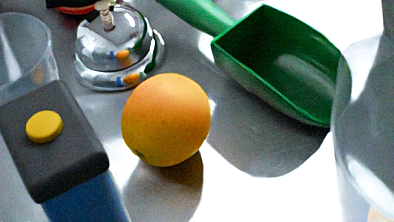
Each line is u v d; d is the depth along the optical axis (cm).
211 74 55.8
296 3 60.2
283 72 54.1
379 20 57.3
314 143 49.5
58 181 31.1
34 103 34.3
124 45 54.3
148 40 56.0
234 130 51.5
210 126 52.1
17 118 33.8
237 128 51.5
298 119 48.8
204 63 56.8
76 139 32.3
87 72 56.1
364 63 54.2
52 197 31.6
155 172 49.9
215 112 53.0
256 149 49.9
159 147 46.0
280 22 53.5
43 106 34.1
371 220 44.6
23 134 33.0
